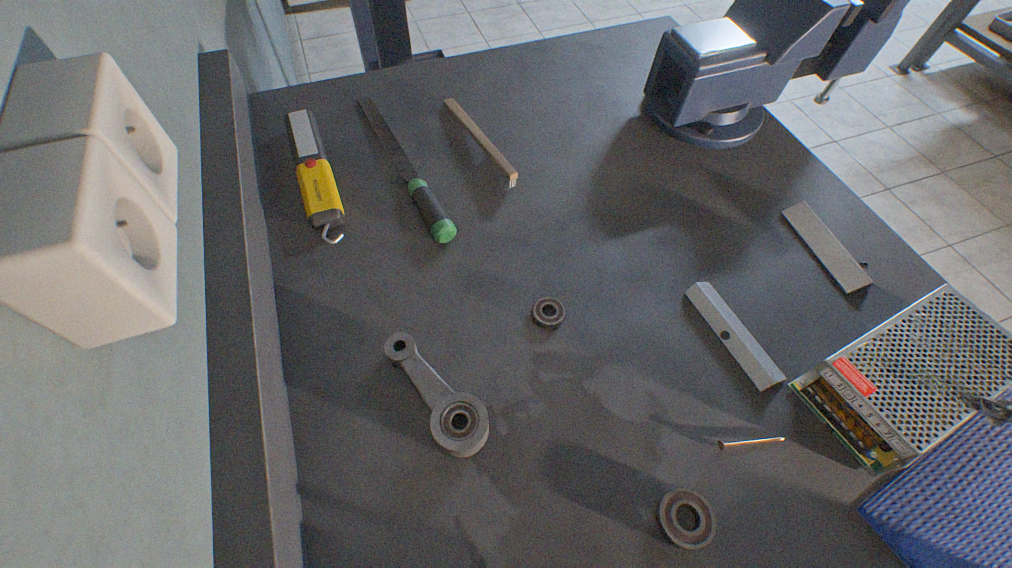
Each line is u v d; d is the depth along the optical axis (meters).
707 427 0.435
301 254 0.533
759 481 0.410
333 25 2.425
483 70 0.731
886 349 0.435
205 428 0.352
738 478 0.411
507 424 0.432
